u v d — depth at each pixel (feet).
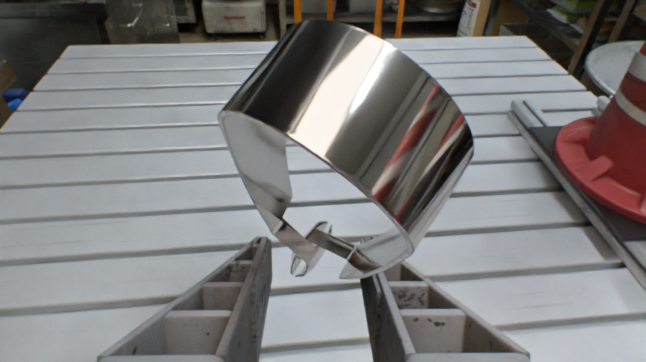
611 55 3.801
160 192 1.694
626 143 1.502
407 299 0.341
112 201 1.650
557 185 1.784
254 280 0.353
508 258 1.483
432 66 2.600
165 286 1.363
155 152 1.920
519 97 2.337
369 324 0.381
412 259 1.469
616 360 1.213
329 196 1.700
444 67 2.593
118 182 1.762
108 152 1.893
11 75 2.480
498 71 2.569
